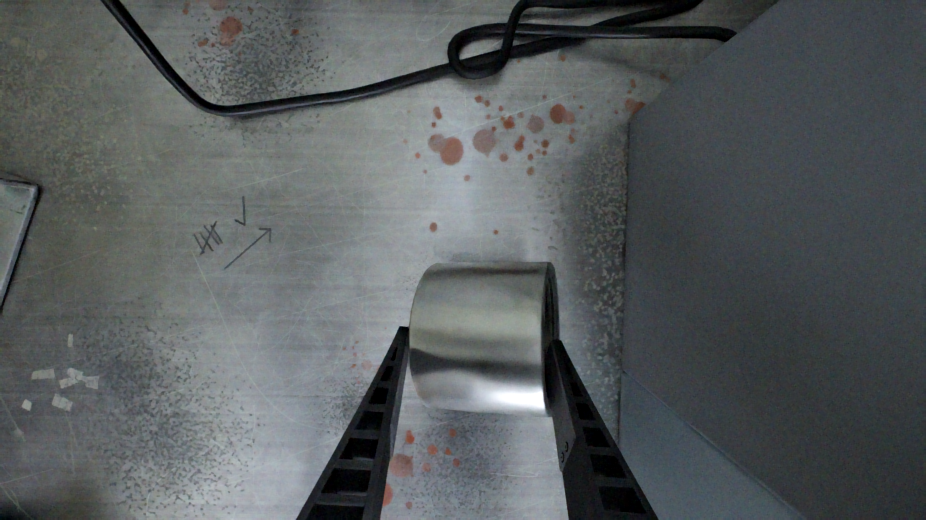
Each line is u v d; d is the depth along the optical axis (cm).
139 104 28.1
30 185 27.5
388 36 28.1
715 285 18.1
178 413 29.0
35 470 29.1
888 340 10.6
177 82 24.4
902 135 10.4
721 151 17.8
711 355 18.3
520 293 18.4
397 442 29.3
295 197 28.5
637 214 26.6
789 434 13.8
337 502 12.8
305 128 28.3
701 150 19.4
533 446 29.4
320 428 29.2
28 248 28.5
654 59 28.3
